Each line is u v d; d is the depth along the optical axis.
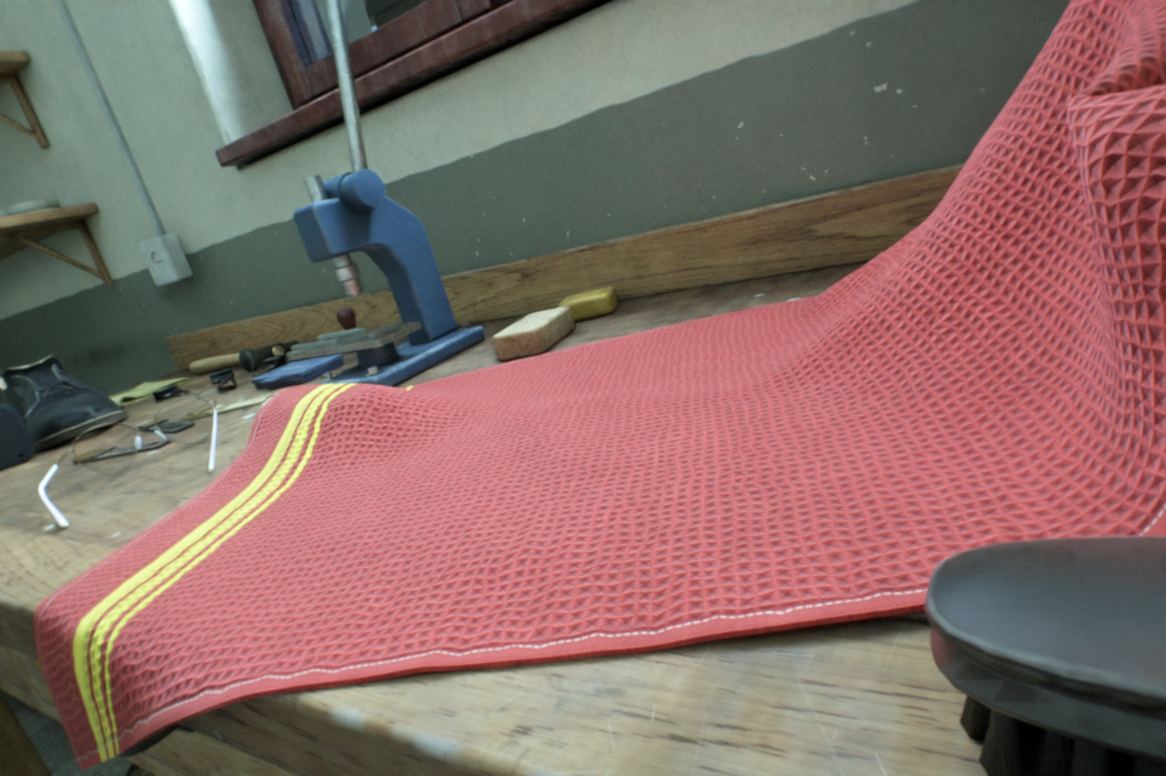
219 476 0.513
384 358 0.714
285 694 0.244
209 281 1.281
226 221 1.185
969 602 0.141
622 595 0.237
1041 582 0.139
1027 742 0.149
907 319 0.340
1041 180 0.304
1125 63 0.223
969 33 0.566
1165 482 0.184
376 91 0.869
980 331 0.305
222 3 1.115
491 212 0.886
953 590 0.146
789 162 0.676
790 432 0.322
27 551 0.491
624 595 0.237
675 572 0.239
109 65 1.192
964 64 0.576
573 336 0.683
